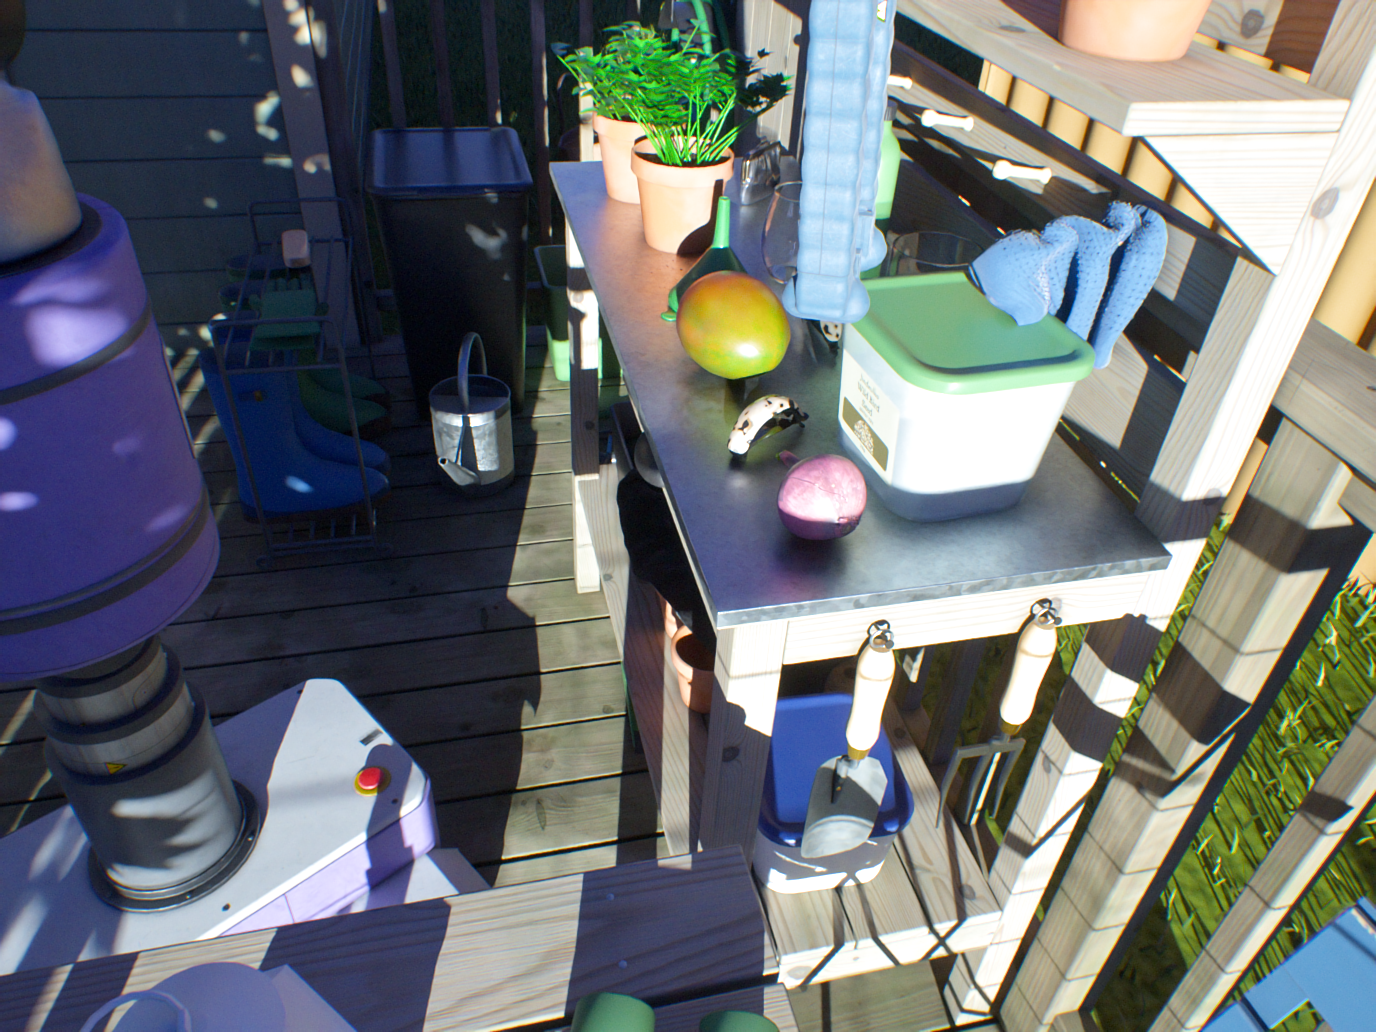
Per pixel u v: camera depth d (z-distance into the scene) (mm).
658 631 1540
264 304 1834
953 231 1177
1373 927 590
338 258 2615
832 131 560
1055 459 947
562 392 2634
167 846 1144
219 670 1802
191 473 947
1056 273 865
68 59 2232
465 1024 612
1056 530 858
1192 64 691
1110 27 681
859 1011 1369
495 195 2146
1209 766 963
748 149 1958
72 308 759
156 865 1153
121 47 2241
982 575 805
